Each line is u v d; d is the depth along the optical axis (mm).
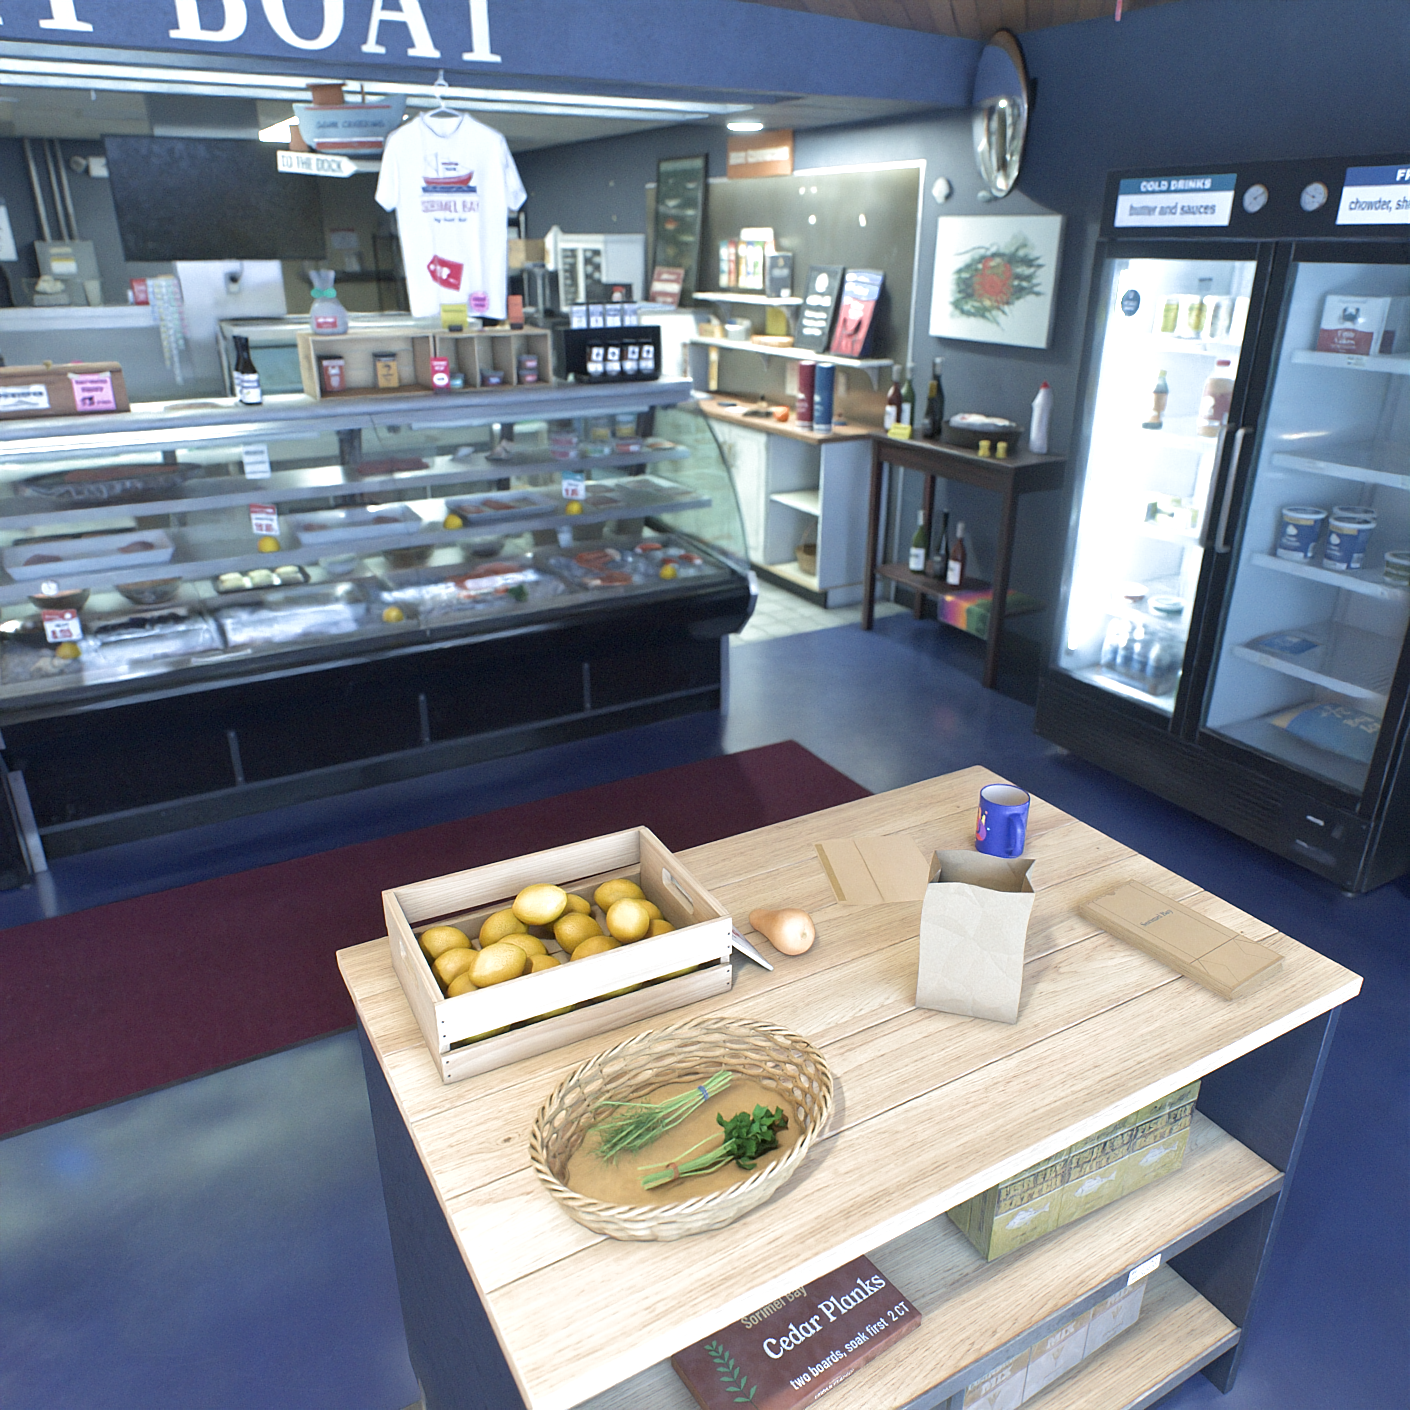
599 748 4216
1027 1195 1503
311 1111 2466
